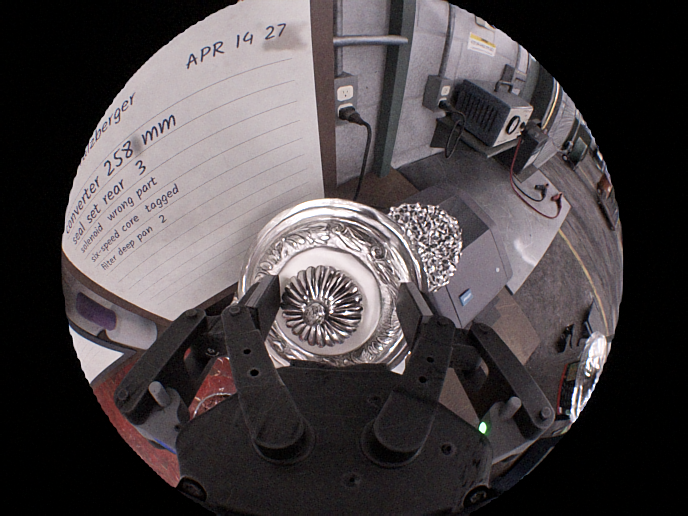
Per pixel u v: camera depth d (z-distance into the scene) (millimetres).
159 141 78
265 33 64
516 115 428
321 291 121
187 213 124
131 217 95
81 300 206
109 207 79
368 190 616
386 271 136
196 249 152
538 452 633
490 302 356
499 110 425
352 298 123
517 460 809
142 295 144
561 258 1539
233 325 78
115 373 361
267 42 69
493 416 50
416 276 147
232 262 191
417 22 278
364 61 344
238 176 128
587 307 1300
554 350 1179
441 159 751
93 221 73
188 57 52
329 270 125
